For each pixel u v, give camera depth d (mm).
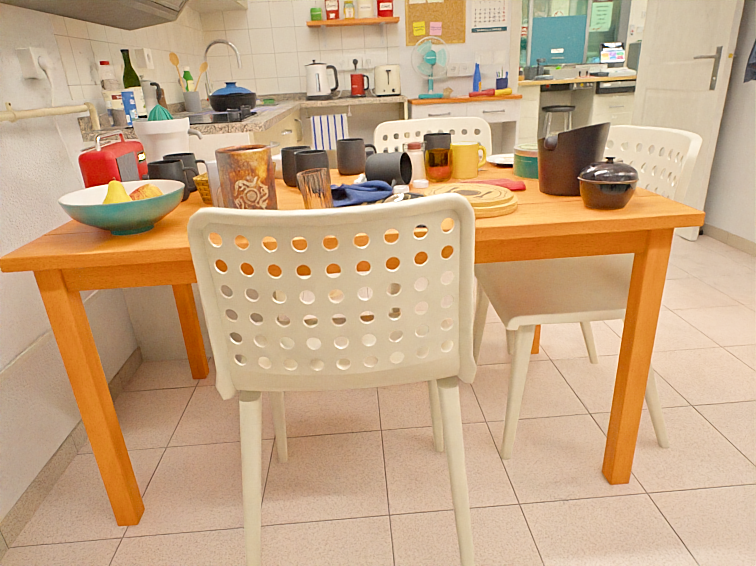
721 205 3027
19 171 1392
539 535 1201
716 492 1293
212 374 1944
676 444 1461
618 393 1252
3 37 1364
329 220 726
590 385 1751
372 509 1299
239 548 1210
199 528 1271
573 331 2111
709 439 1473
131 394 1845
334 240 997
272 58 3360
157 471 1468
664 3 3189
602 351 1953
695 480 1333
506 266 1602
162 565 1178
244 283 837
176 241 1019
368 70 3421
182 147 1538
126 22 1977
